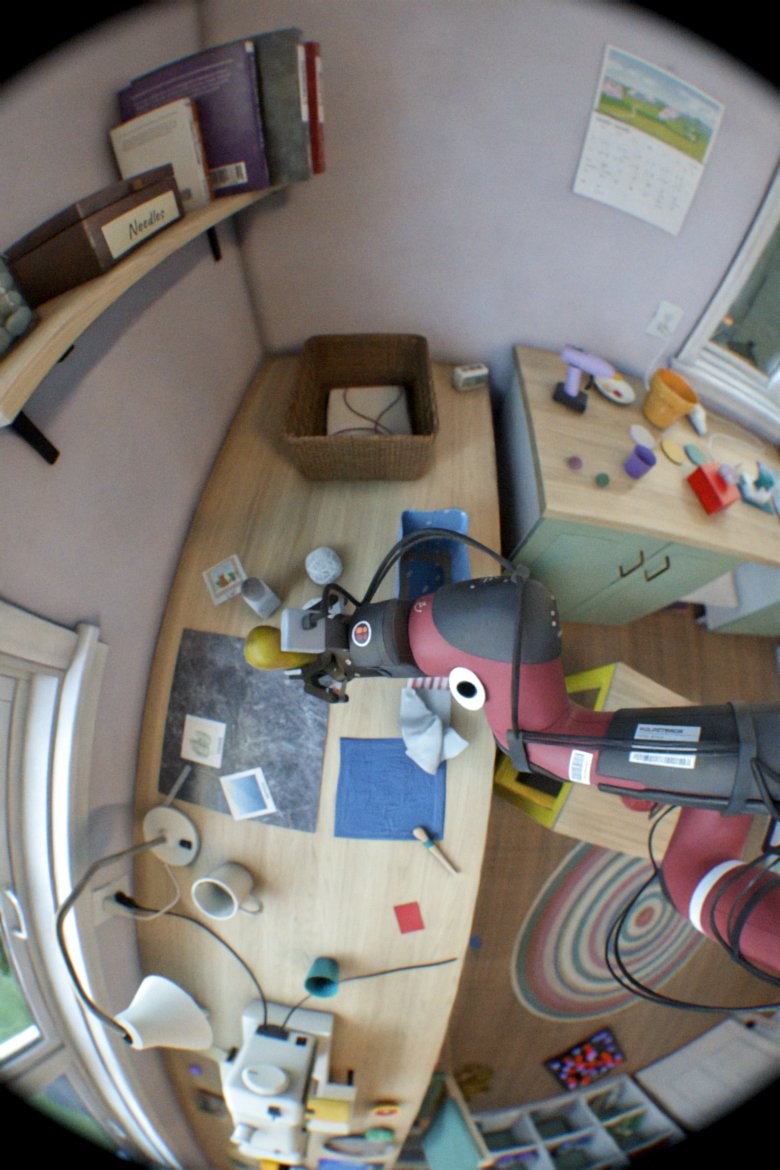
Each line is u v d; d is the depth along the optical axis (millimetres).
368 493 765
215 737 577
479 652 281
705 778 172
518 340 829
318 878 495
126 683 542
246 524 735
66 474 363
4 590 278
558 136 271
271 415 852
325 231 580
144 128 125
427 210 517
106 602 487
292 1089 141
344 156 392
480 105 244
